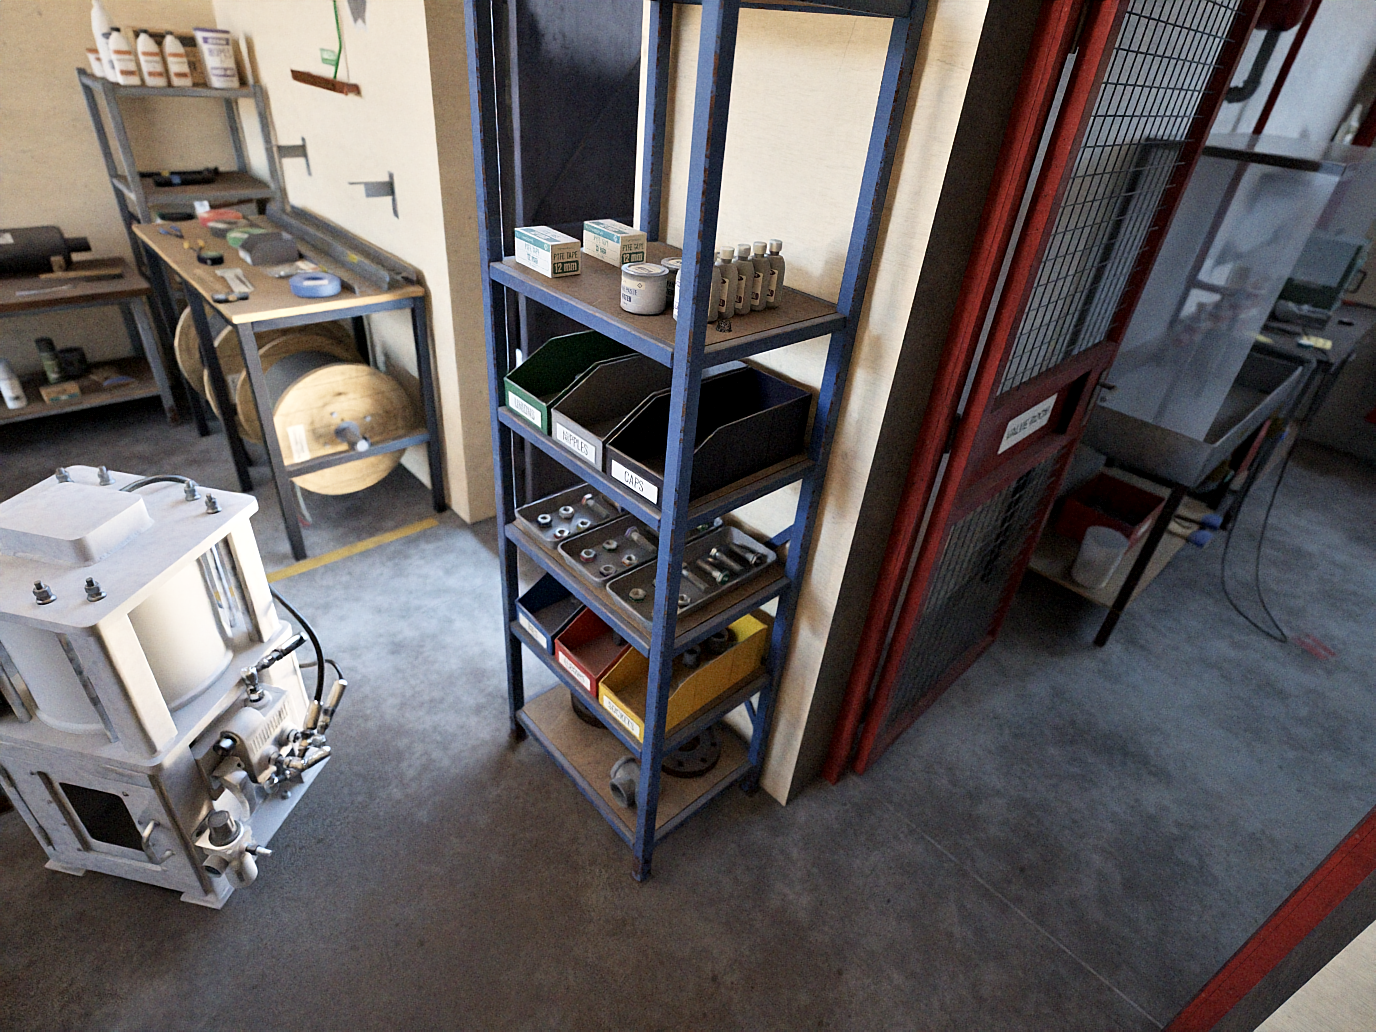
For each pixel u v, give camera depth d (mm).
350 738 2091
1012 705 2422
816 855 1913
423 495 3162
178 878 1635
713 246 1004
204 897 1681
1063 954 1753
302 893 1719
